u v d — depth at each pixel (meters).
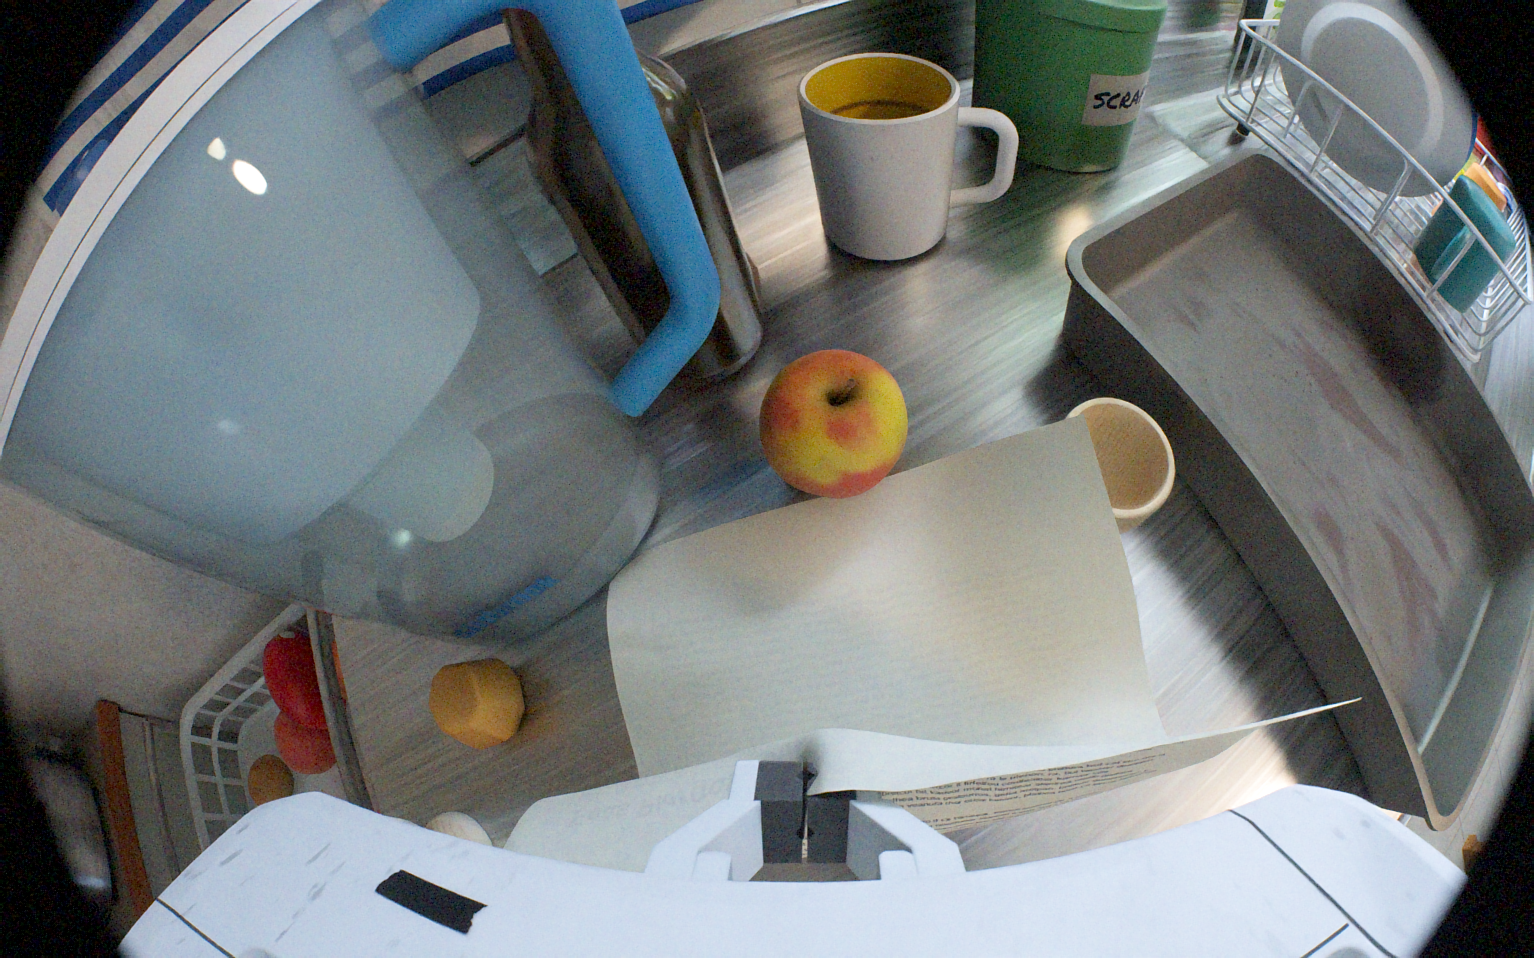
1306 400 0.217
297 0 0.050
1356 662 0.136
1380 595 0.169
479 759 0.229
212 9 0.076
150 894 0.231
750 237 0.323
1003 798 0.148
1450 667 0.136
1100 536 0.181
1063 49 0.227
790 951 0.052
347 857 0.057
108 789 0.259
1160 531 0.215
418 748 0.235
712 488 0.262
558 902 0.059
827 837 0.098
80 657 0.267
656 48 0.264
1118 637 0.191
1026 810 0.155
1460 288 0.173
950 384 0.261
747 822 0.094
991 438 0.247
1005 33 0.244
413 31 0.075
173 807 0.365
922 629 0.219
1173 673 0.191
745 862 0.094
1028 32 0.231
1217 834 0.056
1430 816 0.083
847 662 0.218
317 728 0.400
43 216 0.080
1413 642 0.153
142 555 0.285
